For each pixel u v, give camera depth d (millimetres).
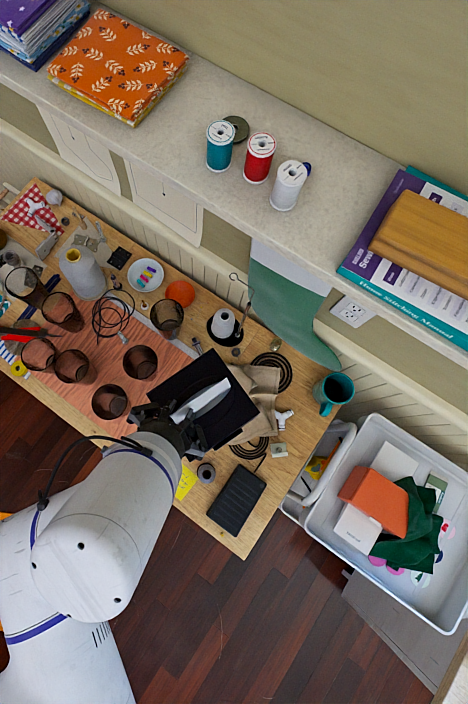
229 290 1139
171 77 480
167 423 604
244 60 475
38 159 1207
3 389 1891
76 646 394
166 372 1124
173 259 1208
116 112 472
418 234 385
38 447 1819
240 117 477
